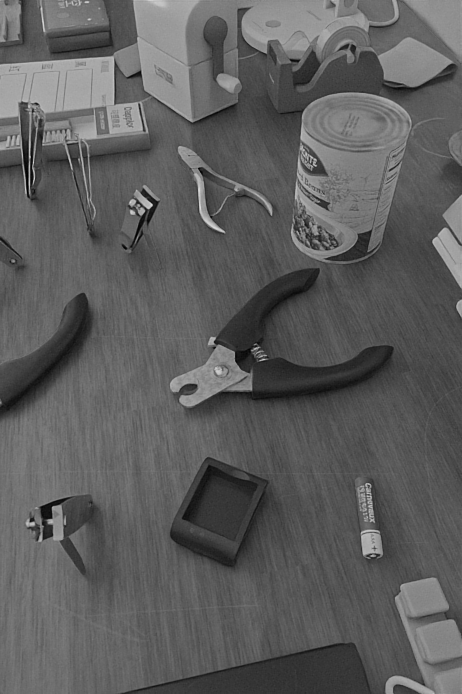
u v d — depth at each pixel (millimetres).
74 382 383
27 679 275
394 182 412
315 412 366
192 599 296
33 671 277
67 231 481
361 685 254
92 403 373
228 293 433
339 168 386
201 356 396
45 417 366
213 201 504
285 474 340
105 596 298
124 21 740
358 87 586
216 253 461
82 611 293
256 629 287
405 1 790
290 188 514
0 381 366
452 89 621
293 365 372
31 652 282
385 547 312
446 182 517
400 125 395
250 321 395
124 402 373
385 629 286
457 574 303
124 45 697
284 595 297
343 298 429
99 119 556
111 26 731
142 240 472
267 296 411
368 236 436
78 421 364
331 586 300
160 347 401
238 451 350
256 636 285
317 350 398
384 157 381
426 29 715
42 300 431
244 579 302
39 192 515
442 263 451
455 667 271
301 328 411
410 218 486
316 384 365
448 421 361
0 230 482
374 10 753
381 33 709
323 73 567
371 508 315
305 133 391
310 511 325
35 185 501
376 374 385
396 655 279
